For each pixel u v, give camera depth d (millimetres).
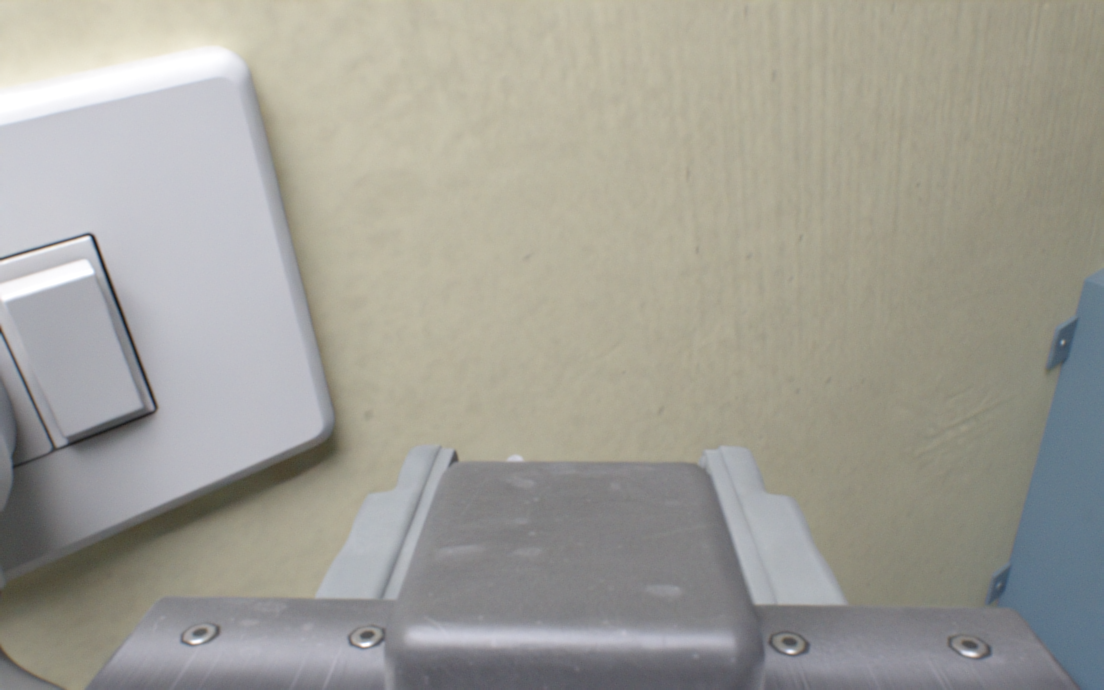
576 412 320
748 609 75
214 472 234
